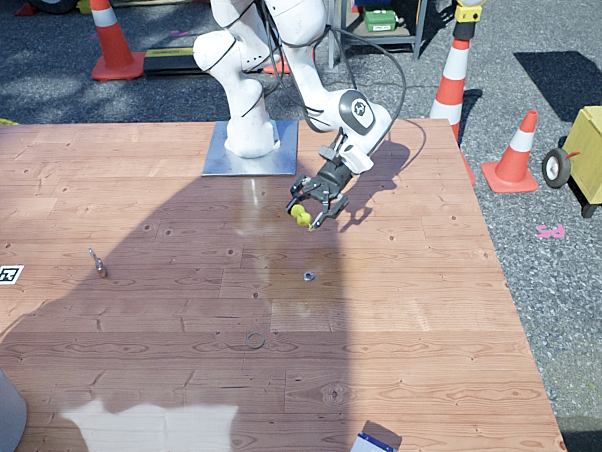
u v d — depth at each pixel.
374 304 1.111
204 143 1.585
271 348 1.037
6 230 1.321
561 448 0.876
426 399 0.947
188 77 3.650
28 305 1.138
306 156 1.519
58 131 1.661
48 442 0.911
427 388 0.963
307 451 0.884
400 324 1.070
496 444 0.884
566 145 2.553
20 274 1.207
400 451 0.879
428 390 0.960
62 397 0.973
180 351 1.039
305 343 1.044
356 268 1.188
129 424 0.930
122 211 1.362
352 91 1.061
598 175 2.285
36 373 1.013
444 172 1.442
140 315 1.108
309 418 0.927
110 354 1.039
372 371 0.992
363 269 1.185
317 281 1.163
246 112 1.393
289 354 1.026
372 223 1.298
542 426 0.904
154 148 1.573
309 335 1.057
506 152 2.579
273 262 1.210
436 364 0.999
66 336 1.075
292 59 1.063
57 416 0.946
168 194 1.408
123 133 1.641
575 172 2.477
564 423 1.740
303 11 0.946
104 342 1.061
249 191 1.407
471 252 1.214
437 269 1.179
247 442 0.899
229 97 1.378
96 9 3.391
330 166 1.074
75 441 0.910
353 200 1.366
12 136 1.647
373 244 1.244
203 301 1.131
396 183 1.413
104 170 1.498
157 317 1.103
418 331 1.056
